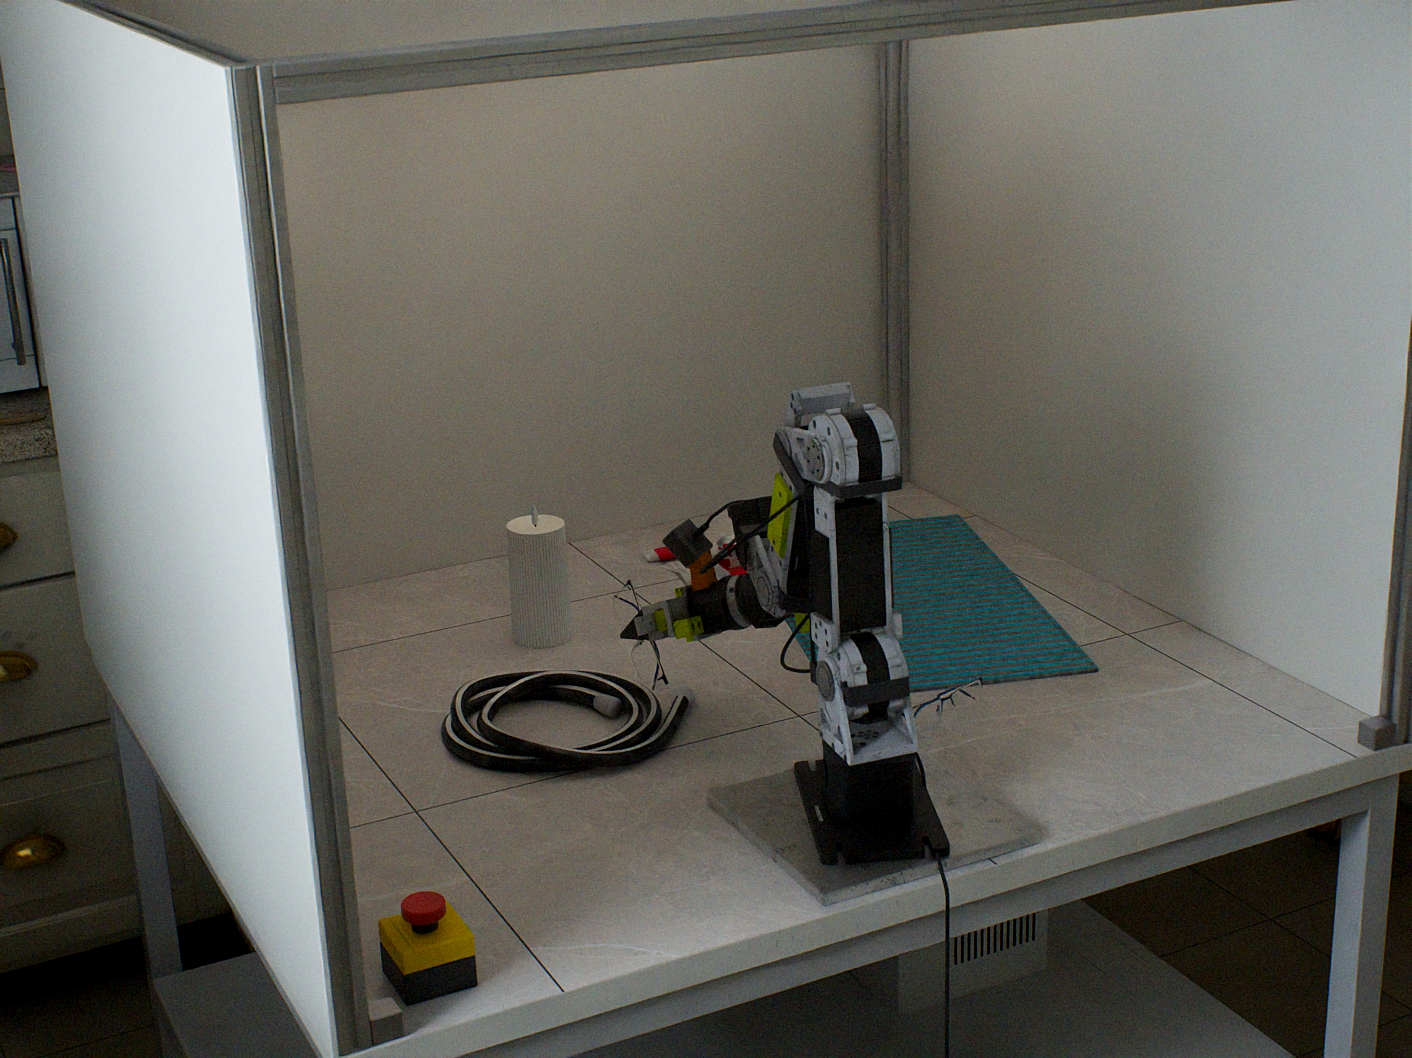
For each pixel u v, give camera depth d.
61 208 2.249
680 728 2.378
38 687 2.978
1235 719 2.347
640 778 2.264
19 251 2.957
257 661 1.767
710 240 2.929
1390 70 2.139
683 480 3.022
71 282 2.278
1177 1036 2.605
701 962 1.932
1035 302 2.781
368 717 2.438
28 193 2.440
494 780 2.272
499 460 2.882
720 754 2.312
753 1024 2.664
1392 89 2.141
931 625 2.623
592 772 2.282
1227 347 2.446
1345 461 2.303
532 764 2.277
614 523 2.992
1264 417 2.410
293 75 1.529
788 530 2.154
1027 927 2.721
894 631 2.093
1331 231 2.257
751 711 2.414
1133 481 2.658
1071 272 2.696
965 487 3.023
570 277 2.850
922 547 2.885
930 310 3.021
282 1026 2.700
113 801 3.083
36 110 2.280
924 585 2.751
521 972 1.905
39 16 2.156
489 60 1.598
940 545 2.889
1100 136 2.590
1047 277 2.746
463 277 2.781
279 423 1.601
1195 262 2.470
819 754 2.303
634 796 2.225
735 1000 1.976
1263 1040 2.590
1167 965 2.758
